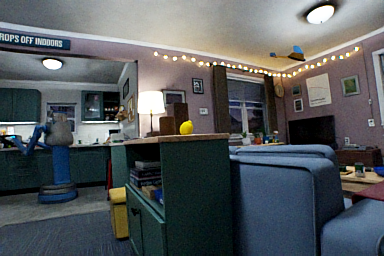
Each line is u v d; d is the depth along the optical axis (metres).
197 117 3.213
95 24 2.305
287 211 0.641
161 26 2.494
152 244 0.878
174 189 0.759
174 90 3.050
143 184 1.270
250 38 2.903
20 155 3.386
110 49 2.667
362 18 2.358
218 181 0.855
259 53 3.461
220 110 3.300
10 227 1.915
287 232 0.636
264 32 2.720
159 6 2.084
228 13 2.267
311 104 3.689
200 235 0.793
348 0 2.018
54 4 1.876
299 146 0.765
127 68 3.676
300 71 3.874
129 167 1.537
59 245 1.536
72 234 1.745
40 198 2.747
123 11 2.116
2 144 3.315
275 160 0.721
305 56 3.588
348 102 3.061
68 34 2.406
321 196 0.555
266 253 0.720
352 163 2.674
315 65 3.565
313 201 0.556
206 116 3.294
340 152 2.832
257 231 0.764
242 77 3.736
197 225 0.791
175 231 0.745
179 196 0.766
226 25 2.535
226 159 0.884
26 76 3.730
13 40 2.122
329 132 3.182
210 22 2.456
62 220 2.098
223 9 2.187
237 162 0.898
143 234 1.041
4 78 3.723
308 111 3.756
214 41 2.983
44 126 2.943
